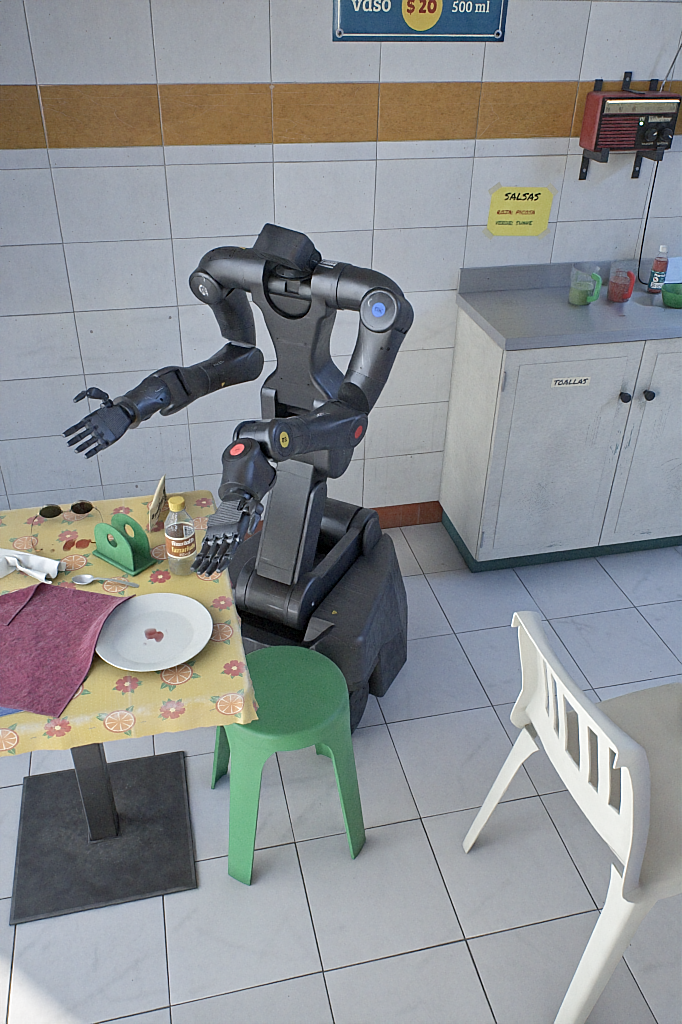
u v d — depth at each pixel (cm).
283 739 177.4
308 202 249.8
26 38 211.7
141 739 233.5
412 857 204.2
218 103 229.8
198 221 245.5
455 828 211.3
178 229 245.4
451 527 316.3
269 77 229.2
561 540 292.0
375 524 244.5
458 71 239.5
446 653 265.0
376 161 248.0
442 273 271.8
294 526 216.2
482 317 257.2
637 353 256.9
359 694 230.5
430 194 256.9
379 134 243.9
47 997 175.1
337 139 242.0
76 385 263.9
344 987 177.9
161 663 150.5
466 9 231.0
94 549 180.9
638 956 184.7
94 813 200.0
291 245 177.2
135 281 250.6
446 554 309.7
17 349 253.6
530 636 151.9
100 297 250.8
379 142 245.2
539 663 170.5
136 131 228.9
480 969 181.7
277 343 197.0
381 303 176.6
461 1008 174.8
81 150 228.3
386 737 235.7
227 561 141.4
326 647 214.7
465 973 180.9
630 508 291.0
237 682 148.3
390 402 293.4
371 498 314.0
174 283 253.6
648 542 312.3
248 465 152.7
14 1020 171.2
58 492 282.7
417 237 263.3
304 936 187.1
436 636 272.0
